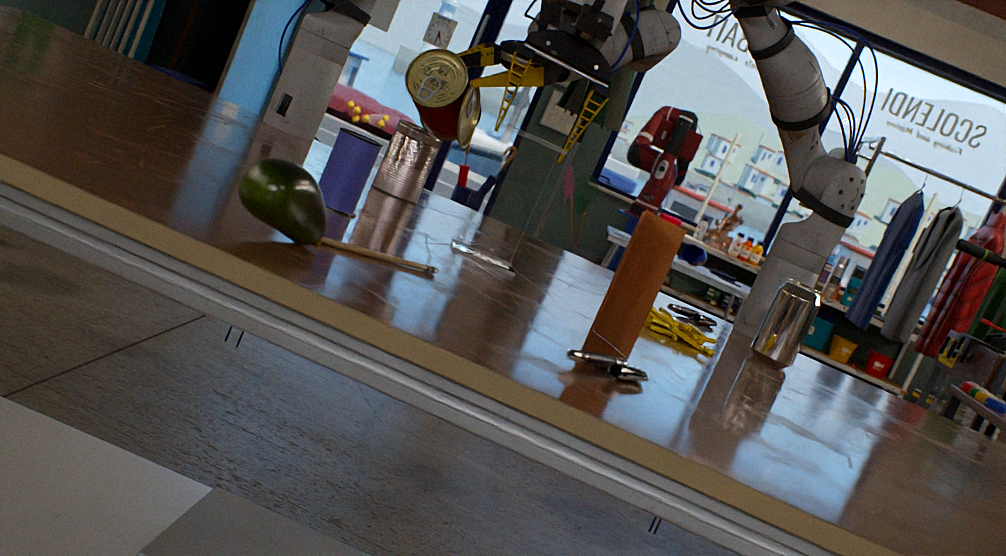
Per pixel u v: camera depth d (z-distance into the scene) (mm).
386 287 1199
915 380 8346
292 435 3627
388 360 1054
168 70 7719
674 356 1578
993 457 2000
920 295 6278
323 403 4055
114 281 4426
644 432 1057
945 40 8135
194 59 8490
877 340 8341
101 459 2295
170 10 8495
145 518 2136
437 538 3321
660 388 1303
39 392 3158
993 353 4540
